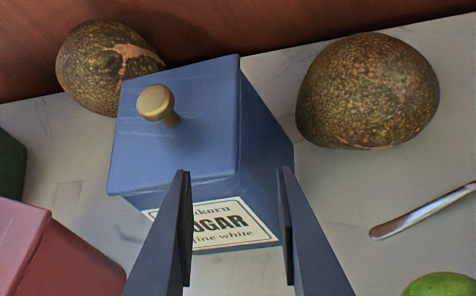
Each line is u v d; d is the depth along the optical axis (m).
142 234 0.486
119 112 0.420
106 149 0.552
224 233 0.416
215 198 0.381
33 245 0.392
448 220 0.392
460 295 0.313
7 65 0.647
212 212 0.394
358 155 0.443
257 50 0.578
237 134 0.370
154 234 0.184
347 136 0.404
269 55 0.529
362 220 0.416
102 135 0.563
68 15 0.573
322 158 0.454
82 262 0.426
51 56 0.625
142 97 0.382
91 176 0.542
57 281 0.409
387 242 0.401
